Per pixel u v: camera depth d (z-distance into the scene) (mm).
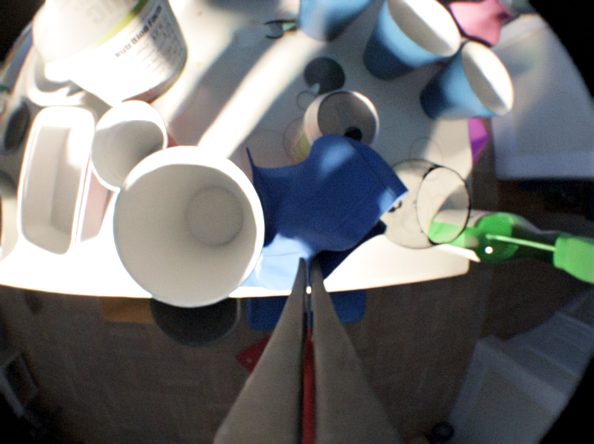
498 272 1260
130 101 194
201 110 291
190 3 266
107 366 1037
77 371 1017
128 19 104
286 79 298
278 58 294
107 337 1023
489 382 1120
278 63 295
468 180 346
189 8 267
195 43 277
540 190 1056
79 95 262
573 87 464
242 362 1103
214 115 294
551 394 567
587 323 985
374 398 54
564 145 670
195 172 194
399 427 1314
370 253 337
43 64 225
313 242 138
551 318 1432
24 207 215
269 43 289
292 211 171
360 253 335
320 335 80
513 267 1280
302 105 305
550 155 768
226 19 277
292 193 177
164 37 151
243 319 1092
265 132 304
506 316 1325
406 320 1197
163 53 164
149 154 284
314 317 91
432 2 193
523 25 611
